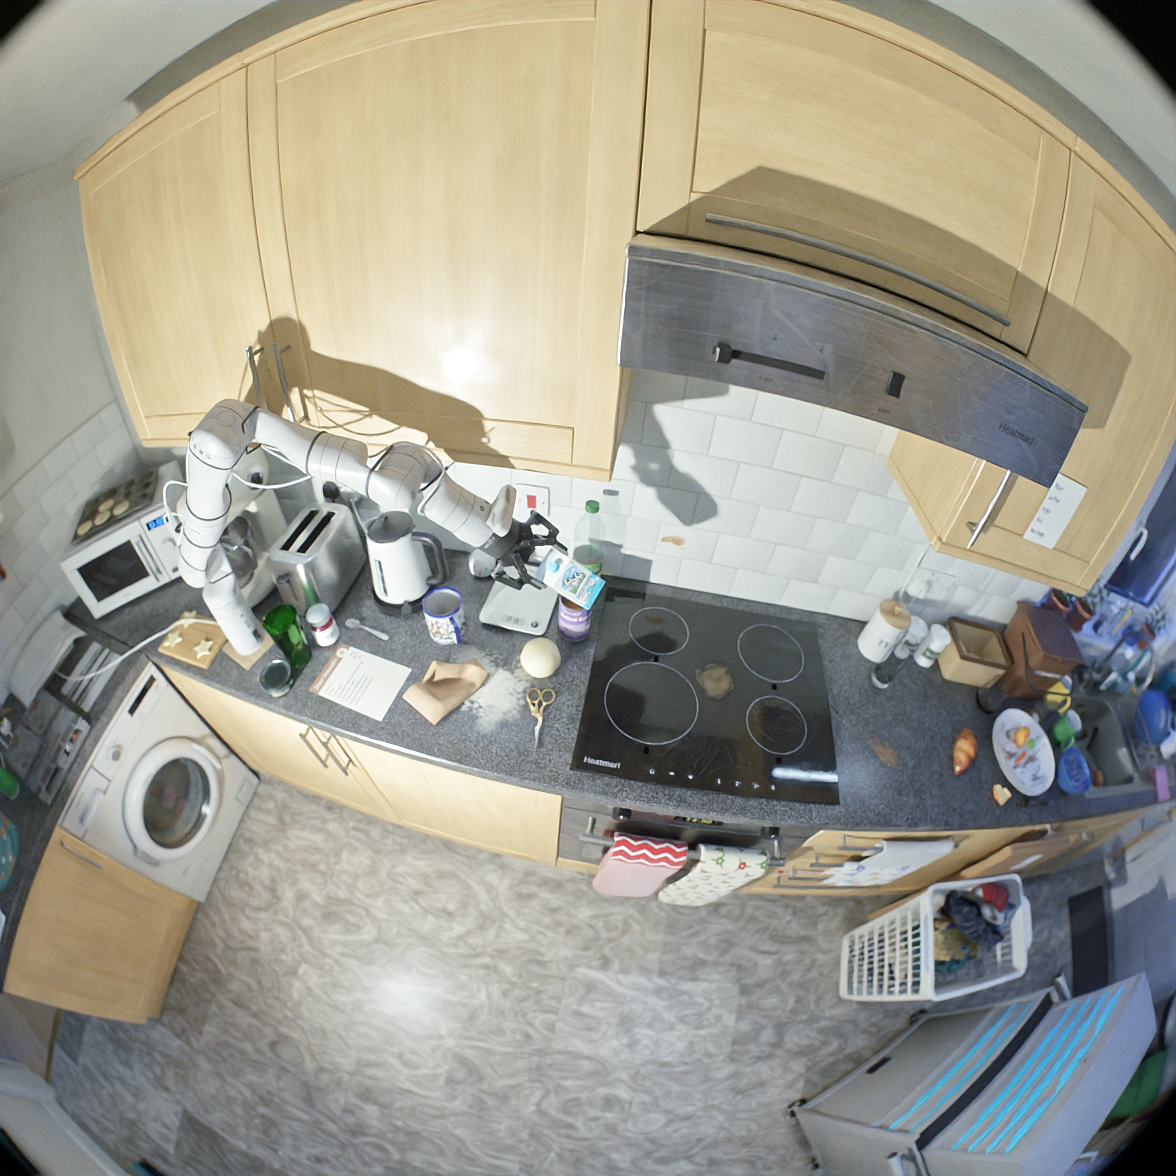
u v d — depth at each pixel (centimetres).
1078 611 100.5
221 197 48.2
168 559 118.8
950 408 39.4
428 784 113.2
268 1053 94.2
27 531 90.1
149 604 117.1
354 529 122.8
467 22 30.0
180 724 124.5
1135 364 32.2
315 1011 110.8
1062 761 80.4
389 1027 111.9
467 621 119.5
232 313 64.2
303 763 132.5
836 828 85.2
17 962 36.9
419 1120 87.9
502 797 107.6
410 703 99.6
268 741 127.8
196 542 76.0
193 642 107.2
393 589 115.4
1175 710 88.4
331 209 51.0
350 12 26.3
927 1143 34.0
